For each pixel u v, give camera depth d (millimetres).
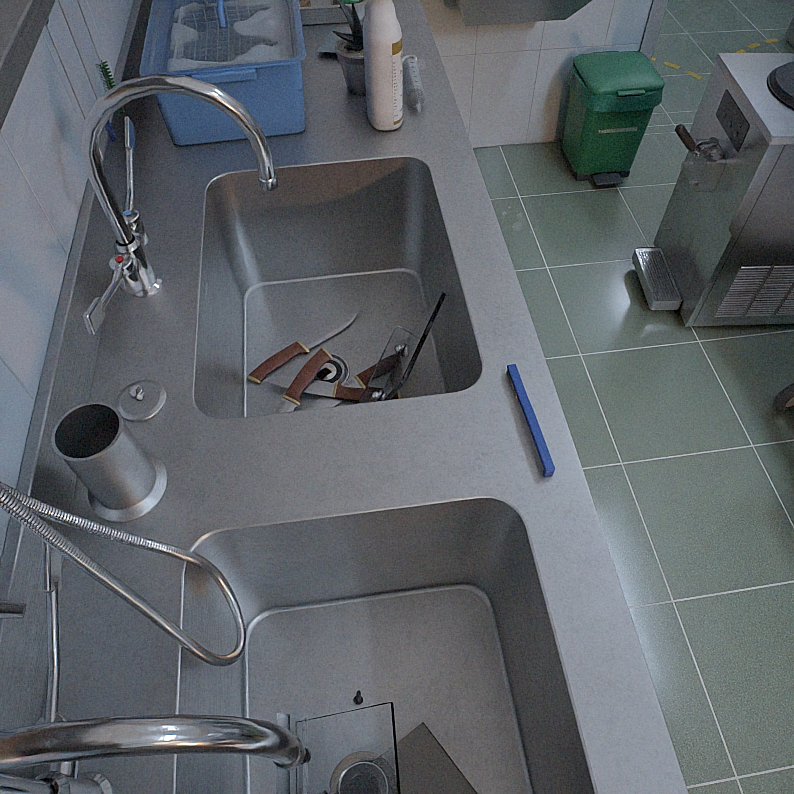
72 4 1017
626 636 696
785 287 1956
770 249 1833
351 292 1370
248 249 1312
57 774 547
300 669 936
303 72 1375
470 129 2648
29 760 347
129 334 952
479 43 2361
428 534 856
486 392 885
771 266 1888
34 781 509
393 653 948
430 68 1378
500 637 953
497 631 962
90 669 681
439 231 1136
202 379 947
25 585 659
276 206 1244
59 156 912
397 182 1239
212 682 784
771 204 1701
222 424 859
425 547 886
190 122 1183
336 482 808
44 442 739
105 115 771
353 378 1231
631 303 2199
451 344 1123
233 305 1249
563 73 2499
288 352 1266
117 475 724
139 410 865
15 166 777
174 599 725
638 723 646
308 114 1280
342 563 891
